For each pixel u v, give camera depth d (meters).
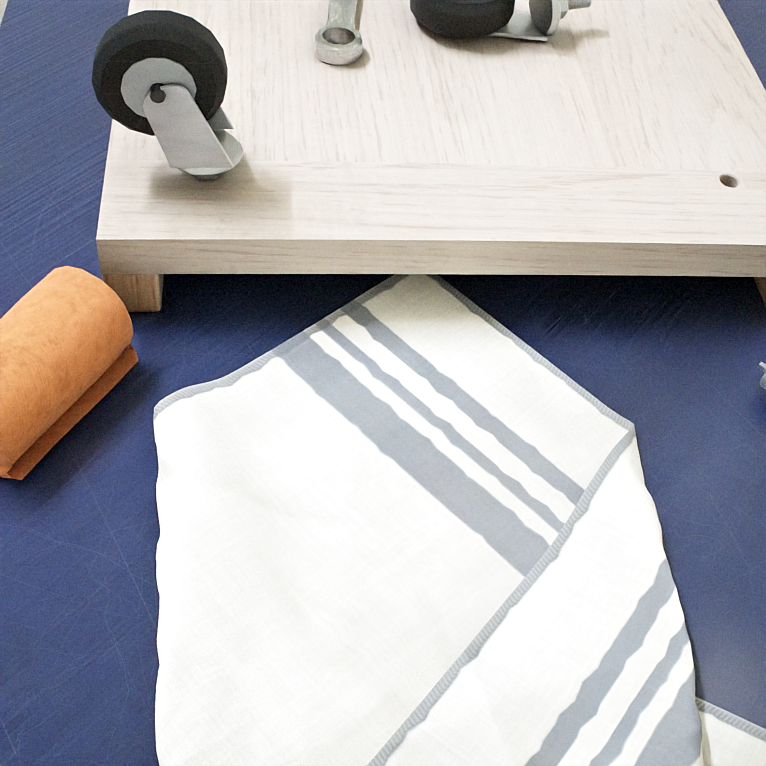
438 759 0.336
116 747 0.333
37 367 0.382
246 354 0.440
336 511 0.394
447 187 0.455
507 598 0.375
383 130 0.476
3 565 0.370
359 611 0.368
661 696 0.347
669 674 0.352
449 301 0.468
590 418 0.433
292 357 0.440
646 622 0.367
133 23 0.393
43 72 0.550
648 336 0.467
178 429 0.397
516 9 0.550
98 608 0.363
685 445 0.430
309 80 0.495
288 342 0.445
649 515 0.393
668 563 0.394
